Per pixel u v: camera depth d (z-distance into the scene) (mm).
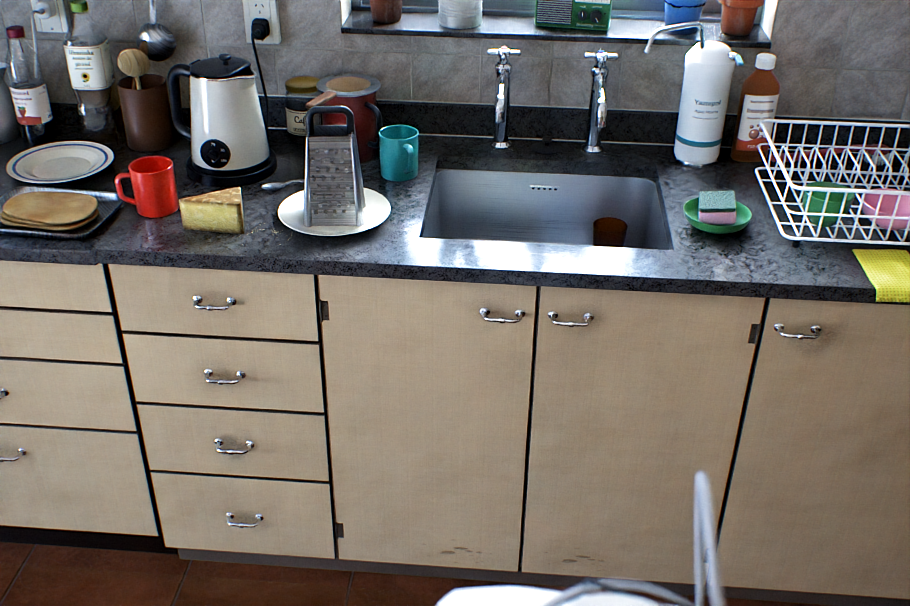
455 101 2181
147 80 2149
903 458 1891
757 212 1898
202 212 1790
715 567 463
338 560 2261
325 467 2026
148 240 1778
